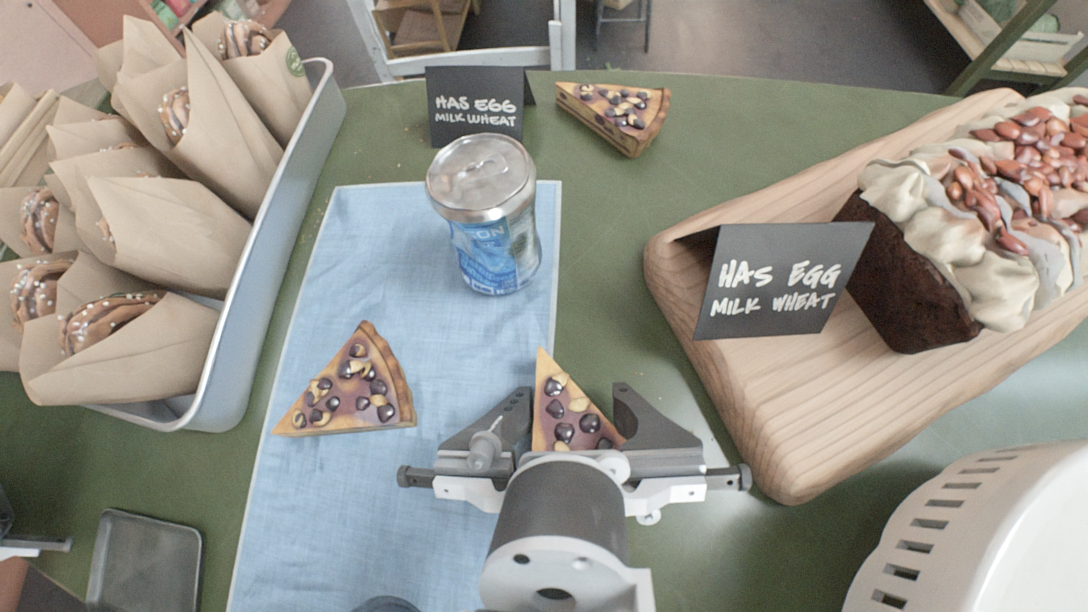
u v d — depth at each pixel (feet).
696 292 0.847
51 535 1.034
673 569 0.740
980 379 0.632
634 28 5.905
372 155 1.389
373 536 0.883
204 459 1.046
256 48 1.076
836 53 4.977
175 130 0.912
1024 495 0.353
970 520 0.392
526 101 1.322
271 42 1.155
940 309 0.554
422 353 1.048
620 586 0.379
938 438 0.699
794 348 0.751
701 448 0.572
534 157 1.244
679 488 0.535
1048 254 0.439
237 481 1.002
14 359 0.823
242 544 0.922
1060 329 0.621
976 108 0.877
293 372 1.097
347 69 6.835
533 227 0.858
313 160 1.327
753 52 5.252
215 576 0.901
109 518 1.000
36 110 0.983
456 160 0.810
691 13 5.876
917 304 0.601
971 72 3.740
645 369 0.928
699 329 0.782
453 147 0.833
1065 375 0.662
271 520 0.937
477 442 0.650
